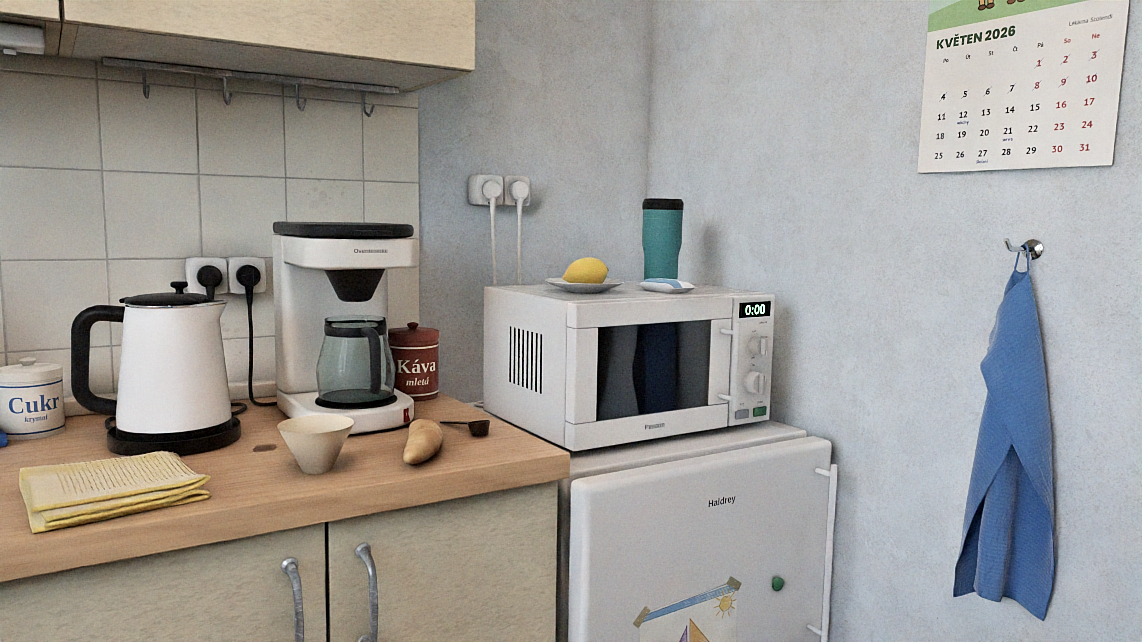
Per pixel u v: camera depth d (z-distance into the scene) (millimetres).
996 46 1275
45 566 885
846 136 1526
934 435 1405
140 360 1177
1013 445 1218
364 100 1591
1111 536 1180
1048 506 1210
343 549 1082
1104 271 1169
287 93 1554
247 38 1219
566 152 1899
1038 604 1264
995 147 1284
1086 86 1170
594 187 1951
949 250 1365
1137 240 1132
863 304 1513
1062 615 1243
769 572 1479
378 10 1316
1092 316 1185
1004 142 1272
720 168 1811
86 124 1390
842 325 1555
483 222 1808
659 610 1348
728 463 1397
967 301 1343
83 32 1167
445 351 1794
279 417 1412
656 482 1314
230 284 1500
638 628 1329
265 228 1560
